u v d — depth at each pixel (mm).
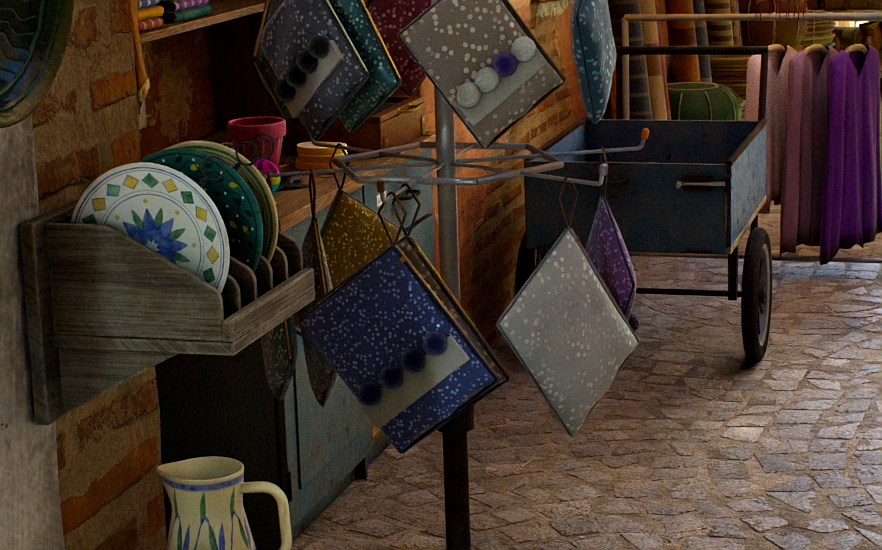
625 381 5707
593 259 2898
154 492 2330
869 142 6869
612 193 5597
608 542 4438
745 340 5701
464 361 2567
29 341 1992
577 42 2635
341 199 2991
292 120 4978
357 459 4790
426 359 2582
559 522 4574
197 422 4356
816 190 6922
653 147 6357
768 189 6870
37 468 2037
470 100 2531
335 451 4616
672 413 5385
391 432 2629
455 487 2901
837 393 5521
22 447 2002
